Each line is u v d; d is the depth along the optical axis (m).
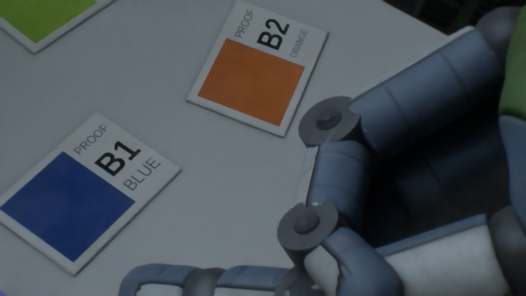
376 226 0.331
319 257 0.300
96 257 0.712
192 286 0.327
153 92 0.797
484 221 0.295
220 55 0.823
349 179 0.316
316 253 0.301
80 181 0.741
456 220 1.915
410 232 1.887
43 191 0.732
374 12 0.873
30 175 0.738
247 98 0.802
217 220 0.740
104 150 0.758
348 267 0.292
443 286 0.292
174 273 0.334
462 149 0.337
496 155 0.339
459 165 0.337
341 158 0.320
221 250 0.727
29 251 0.708
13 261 0.702
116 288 0.700
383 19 0.870
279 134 0.787
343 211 0.310
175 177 0.756
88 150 0.757
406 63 0.333
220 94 0.801
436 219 1.910
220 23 0.844
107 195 0.737
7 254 0.704
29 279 0.696
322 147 0.324
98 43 0.817
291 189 0.763
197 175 0.759
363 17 0.869
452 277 0.291
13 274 0.696
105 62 0.807
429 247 0.296
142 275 0.339
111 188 0.741
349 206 0.312
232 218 0.743
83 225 0.721
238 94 0.803
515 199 0.288
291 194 0.761
